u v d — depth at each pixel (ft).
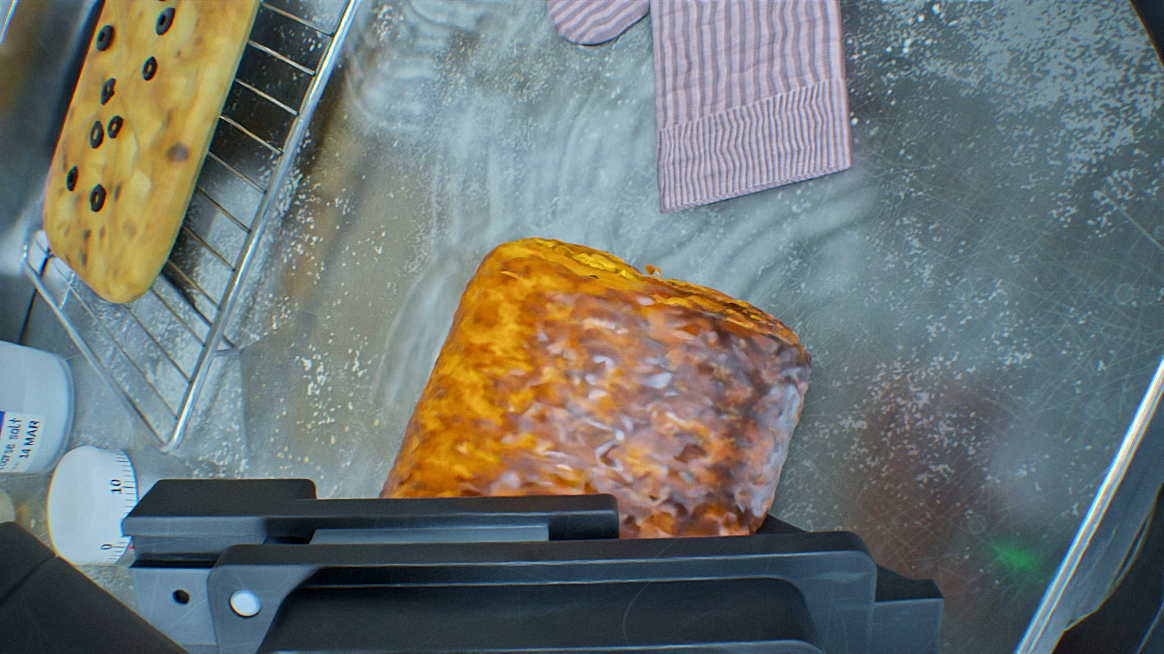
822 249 1.088
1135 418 0.865
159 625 0.589
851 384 1.042
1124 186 0.901
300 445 1.589
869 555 0.516
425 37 1.566
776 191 1.135
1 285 2.284
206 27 1.656
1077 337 0.908
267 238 1.743
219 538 0.584
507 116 1.421
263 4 1.704
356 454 1.501
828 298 1.074
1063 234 0.931
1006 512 0.922
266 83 1.835
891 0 1.082
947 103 1.024
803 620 0.483
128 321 1.840
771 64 1.134
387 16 1.638
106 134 1.824
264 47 1.679
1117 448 0.870
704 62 1.192
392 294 1.509
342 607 0.499
